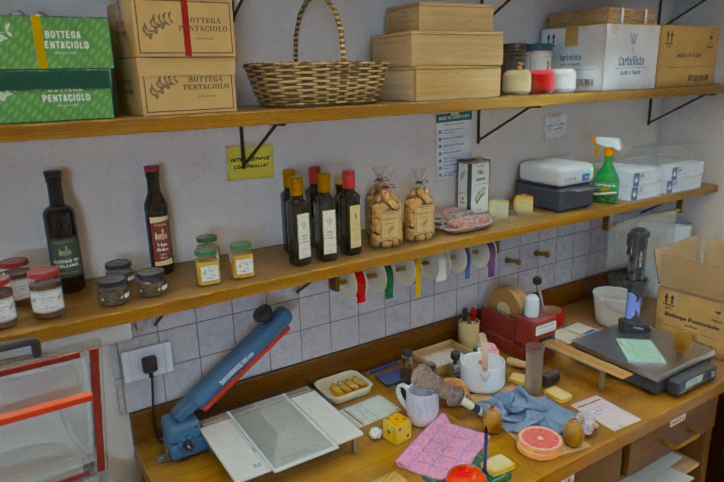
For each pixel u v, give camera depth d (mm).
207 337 1610
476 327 2022
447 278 2038
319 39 1616
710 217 2412
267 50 1545
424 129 1868
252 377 1708
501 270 2174
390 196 1588
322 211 1467
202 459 1494
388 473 1424
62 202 1294
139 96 1183
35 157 1314
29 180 1317
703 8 2306
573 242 2362
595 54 1863
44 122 1078
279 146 1619
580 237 2380
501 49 1632
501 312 2042
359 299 1625
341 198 1522
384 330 1937
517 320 1943
